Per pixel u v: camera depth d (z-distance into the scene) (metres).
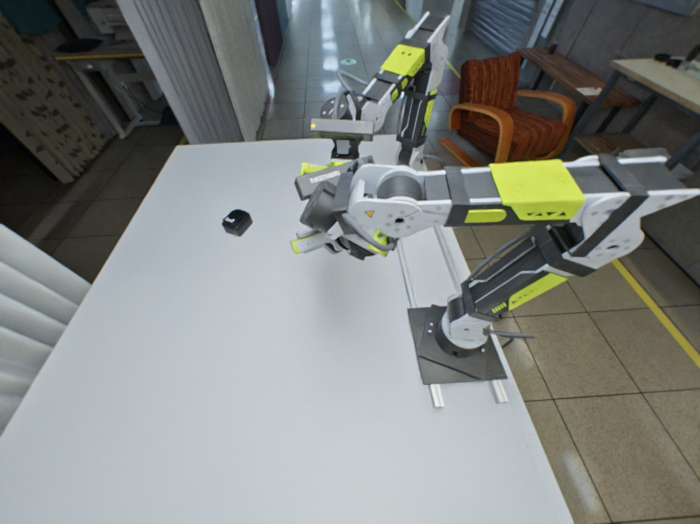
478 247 1.891
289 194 1.023
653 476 1.122
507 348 1.457
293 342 0.672
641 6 2.213
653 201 0.259
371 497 0.492
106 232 2.059
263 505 0.488
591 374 1.368
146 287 0.781
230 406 0.588
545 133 2.092
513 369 1.391
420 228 0.321
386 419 0.566
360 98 0.616
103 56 2.297
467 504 0.483
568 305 1.605
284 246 0.865
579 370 1.381
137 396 0.604
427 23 0.614
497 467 0.514
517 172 0.299
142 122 3.040
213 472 0.519
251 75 2.817
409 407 0.579
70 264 1.876
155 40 1.288
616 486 1.105
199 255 0.849
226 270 0.812
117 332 0.698
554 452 1.178
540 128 2.080
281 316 0.716
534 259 0.380
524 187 0.283
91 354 0.664
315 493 0.497
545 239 0.361
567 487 1.107
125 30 2.460
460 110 2.443
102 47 2.382
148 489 0.506
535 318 1.559
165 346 0.673
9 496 0.504
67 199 2.312
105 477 0.518
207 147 1.241
